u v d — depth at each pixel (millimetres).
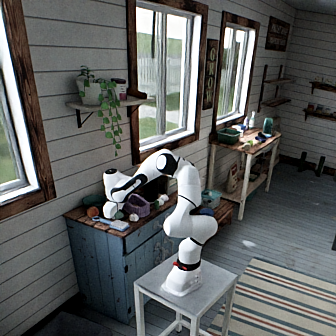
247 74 3978
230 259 3195
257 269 3120
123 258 1972
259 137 3843
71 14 1579
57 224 1940
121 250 1941
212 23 2816
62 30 1564
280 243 3602
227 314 1971
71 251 2118
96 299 2291
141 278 1675
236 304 2668
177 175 1544
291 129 5737
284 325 2554
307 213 4368
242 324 2492
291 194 4837
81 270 2183
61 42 1581
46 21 1475
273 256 3361
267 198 4575
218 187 4011
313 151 5793
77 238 2030
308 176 5644
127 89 2087
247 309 2639
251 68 3938
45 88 1584
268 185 4686
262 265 3188
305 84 5303
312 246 3657
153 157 1629
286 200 4621
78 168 1953
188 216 1505
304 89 5345
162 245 2373
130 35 1963
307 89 5330
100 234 1934
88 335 2072
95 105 1748
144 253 2171
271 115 5462
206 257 3159
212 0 2695
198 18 2632
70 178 1921
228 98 3771
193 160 3342
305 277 3134
